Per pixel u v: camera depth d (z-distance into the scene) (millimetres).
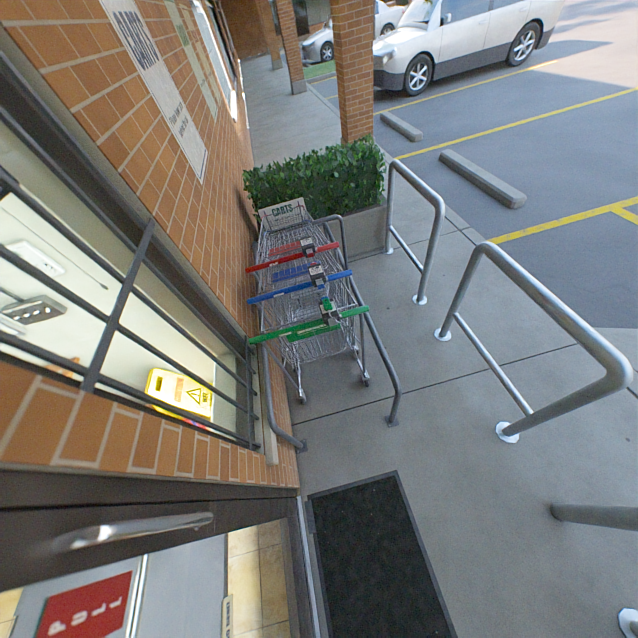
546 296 997
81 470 400
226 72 4922
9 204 794
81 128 614
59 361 419
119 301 577
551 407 1118
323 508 1472
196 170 1357
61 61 602
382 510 1419
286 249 1531
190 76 1858
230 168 2369
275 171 2242
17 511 328
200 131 1683
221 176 1907
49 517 358
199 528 639
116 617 420
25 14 538
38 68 530
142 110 943
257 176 2184
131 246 684
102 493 434
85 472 412
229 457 834
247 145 4811
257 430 1224
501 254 1169
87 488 413
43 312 1088
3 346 1233
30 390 355
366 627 1174
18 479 335
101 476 441
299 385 1785
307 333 1297
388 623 1169
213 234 1332
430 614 1164
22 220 836
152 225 803
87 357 1431
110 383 501
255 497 989
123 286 603
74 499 391
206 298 1061
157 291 1043
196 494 664
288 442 1594
